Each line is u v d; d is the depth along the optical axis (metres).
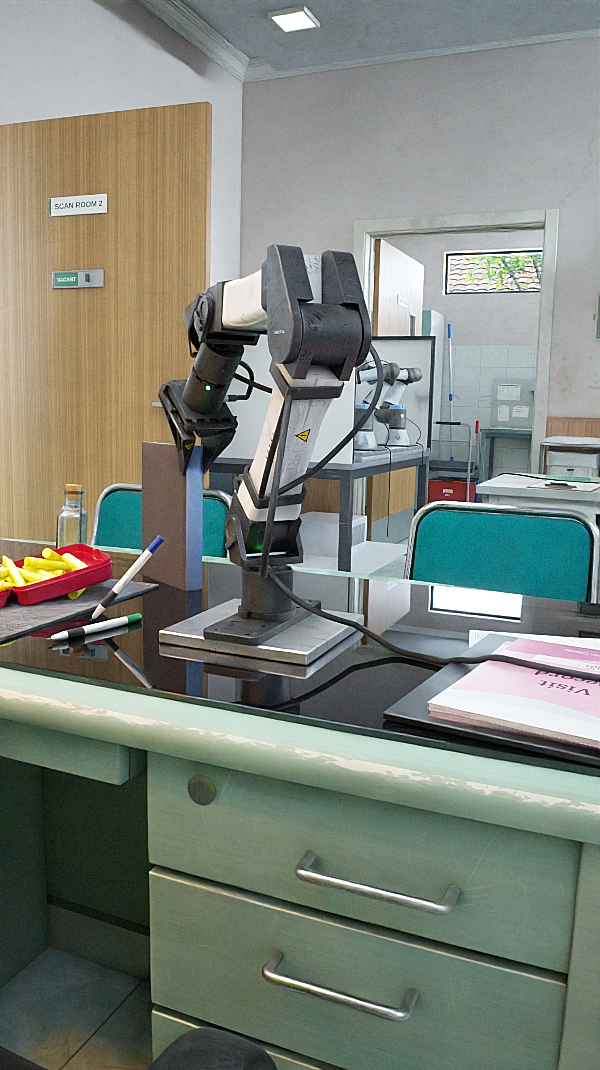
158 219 3.054
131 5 4.218
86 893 1.482
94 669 0.860
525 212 4.788
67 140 3.124
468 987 0.690
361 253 5.208
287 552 1.024
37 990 1.422
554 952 0.656
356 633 1.022
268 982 0.771
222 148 5.217
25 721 0.816
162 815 0.793
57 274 3.214
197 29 4.722
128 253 3.111
